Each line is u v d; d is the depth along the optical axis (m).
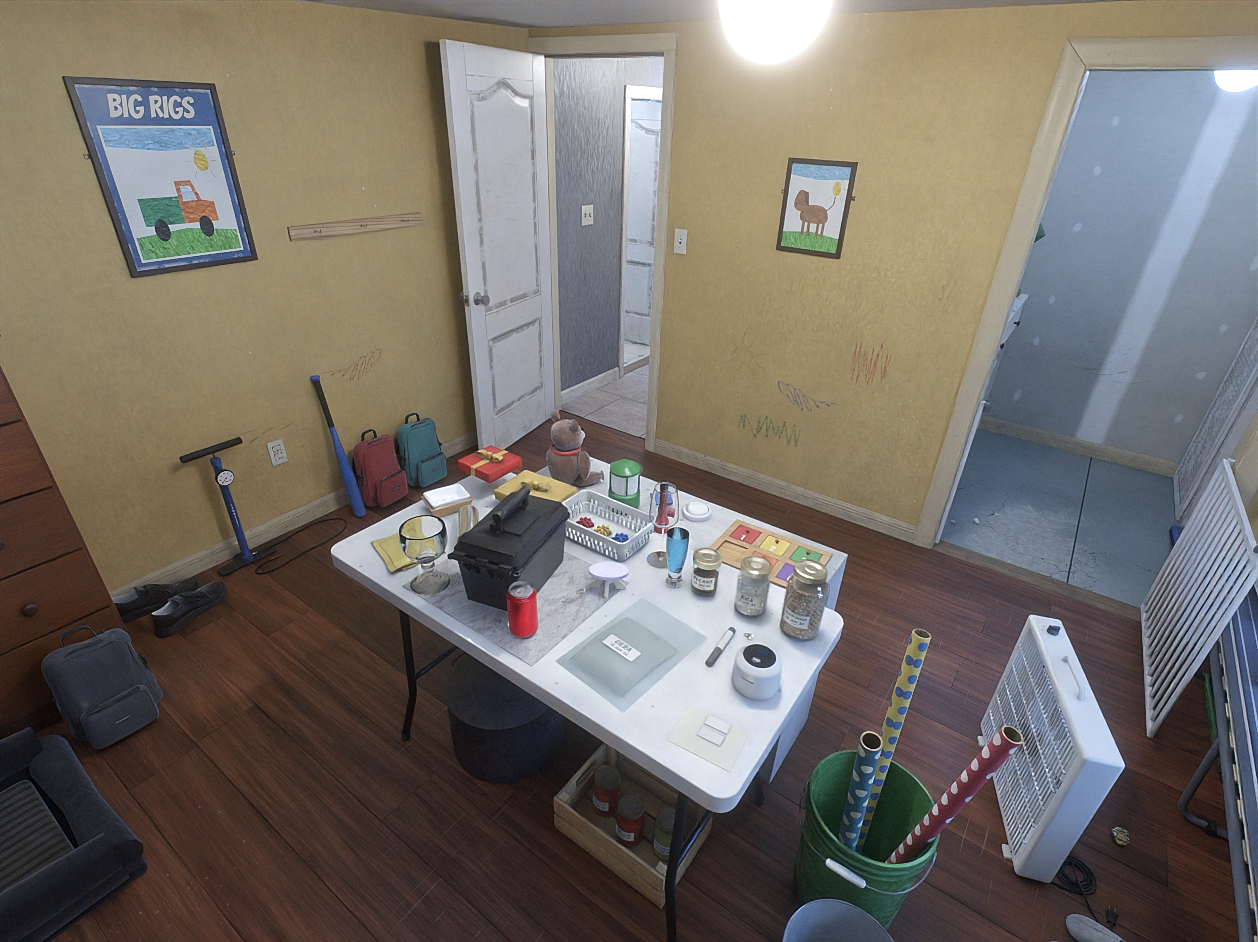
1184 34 1.965
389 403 3.298
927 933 1.625
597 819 1.846
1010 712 1.946
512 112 3.163
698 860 1.766
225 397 2.634
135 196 2.185
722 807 1.142
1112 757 1.497
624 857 1.646
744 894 1.692
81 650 1.913
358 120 2.722
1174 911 1.690
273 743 2.043
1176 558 2.472
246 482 2.818
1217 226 3.287
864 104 2.534
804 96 2.648
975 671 2.407
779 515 3.305
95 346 2.231
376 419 3.265
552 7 2.446
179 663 2.318
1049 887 1.733
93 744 1.954
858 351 2.926
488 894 1.672
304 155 2.590
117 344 2.280
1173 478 3.754
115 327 2.260
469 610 1.523
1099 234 3.573
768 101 2.737
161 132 2.188
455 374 3.597
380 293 3.060
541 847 1.783
